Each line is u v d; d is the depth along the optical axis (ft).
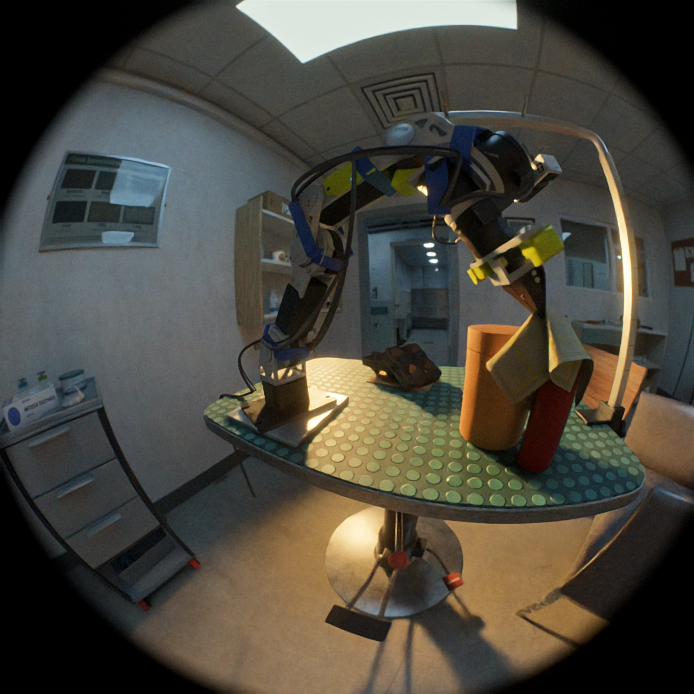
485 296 6.238
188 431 2.899
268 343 1.183
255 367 4.502
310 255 0.878
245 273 3.654
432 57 1.420
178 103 1.396
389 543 1.755
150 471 2.055
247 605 1.046
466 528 2.247
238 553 1.825
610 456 0.486
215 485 3.109
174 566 1.052
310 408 1.328
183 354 2.915
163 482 2.220
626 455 0.420
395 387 1.780
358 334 8.366
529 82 1.177
